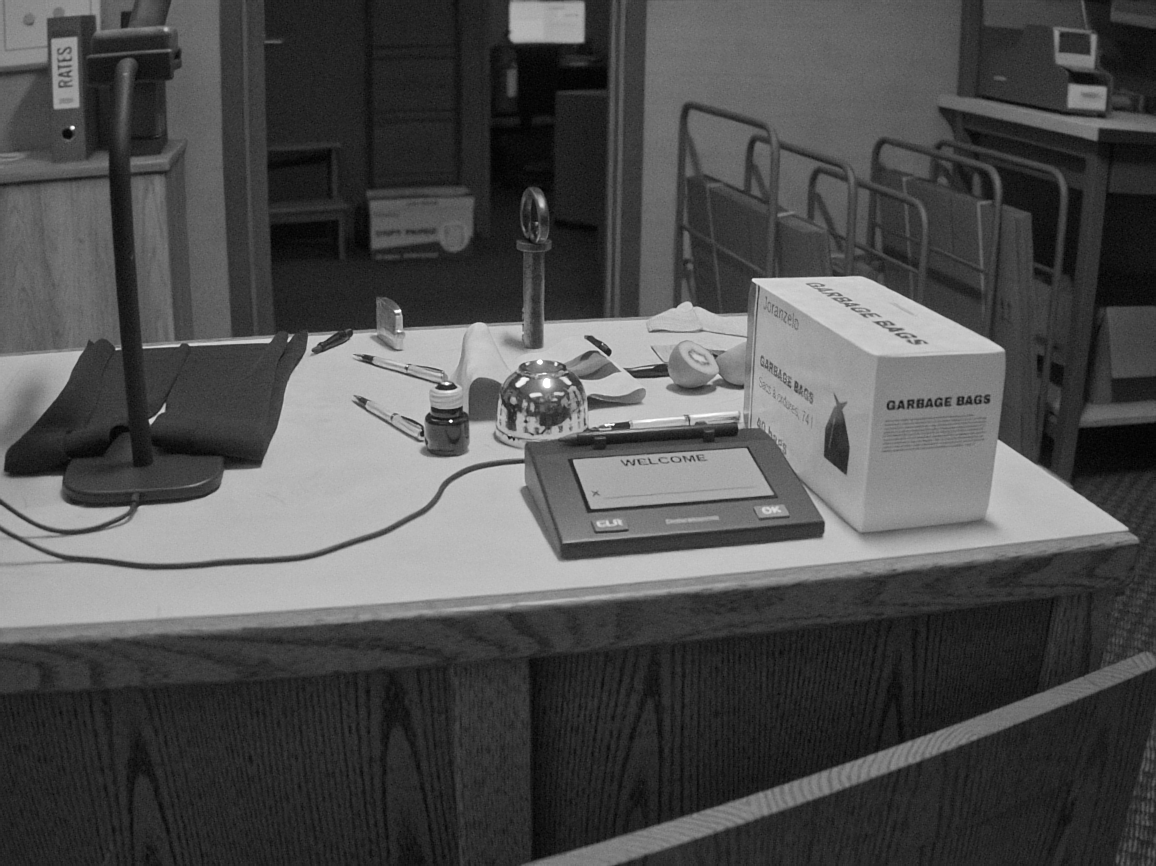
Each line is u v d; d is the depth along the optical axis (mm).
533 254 1212
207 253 2971
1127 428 3435
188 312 2910
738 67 3122
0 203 2404
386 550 795
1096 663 877
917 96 3258
